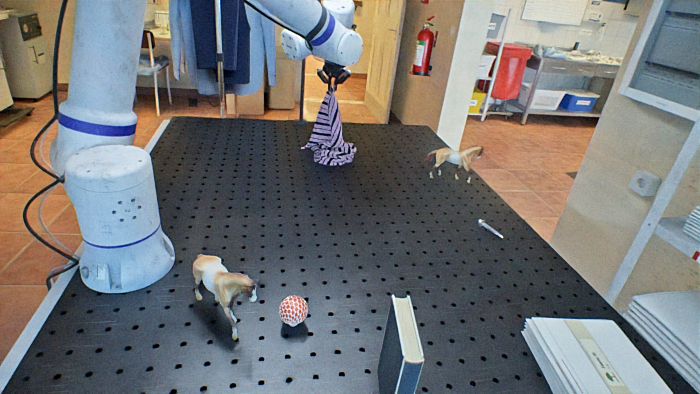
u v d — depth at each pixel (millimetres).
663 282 1497
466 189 1516
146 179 829
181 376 708
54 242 2116
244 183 1365
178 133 1689
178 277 928
